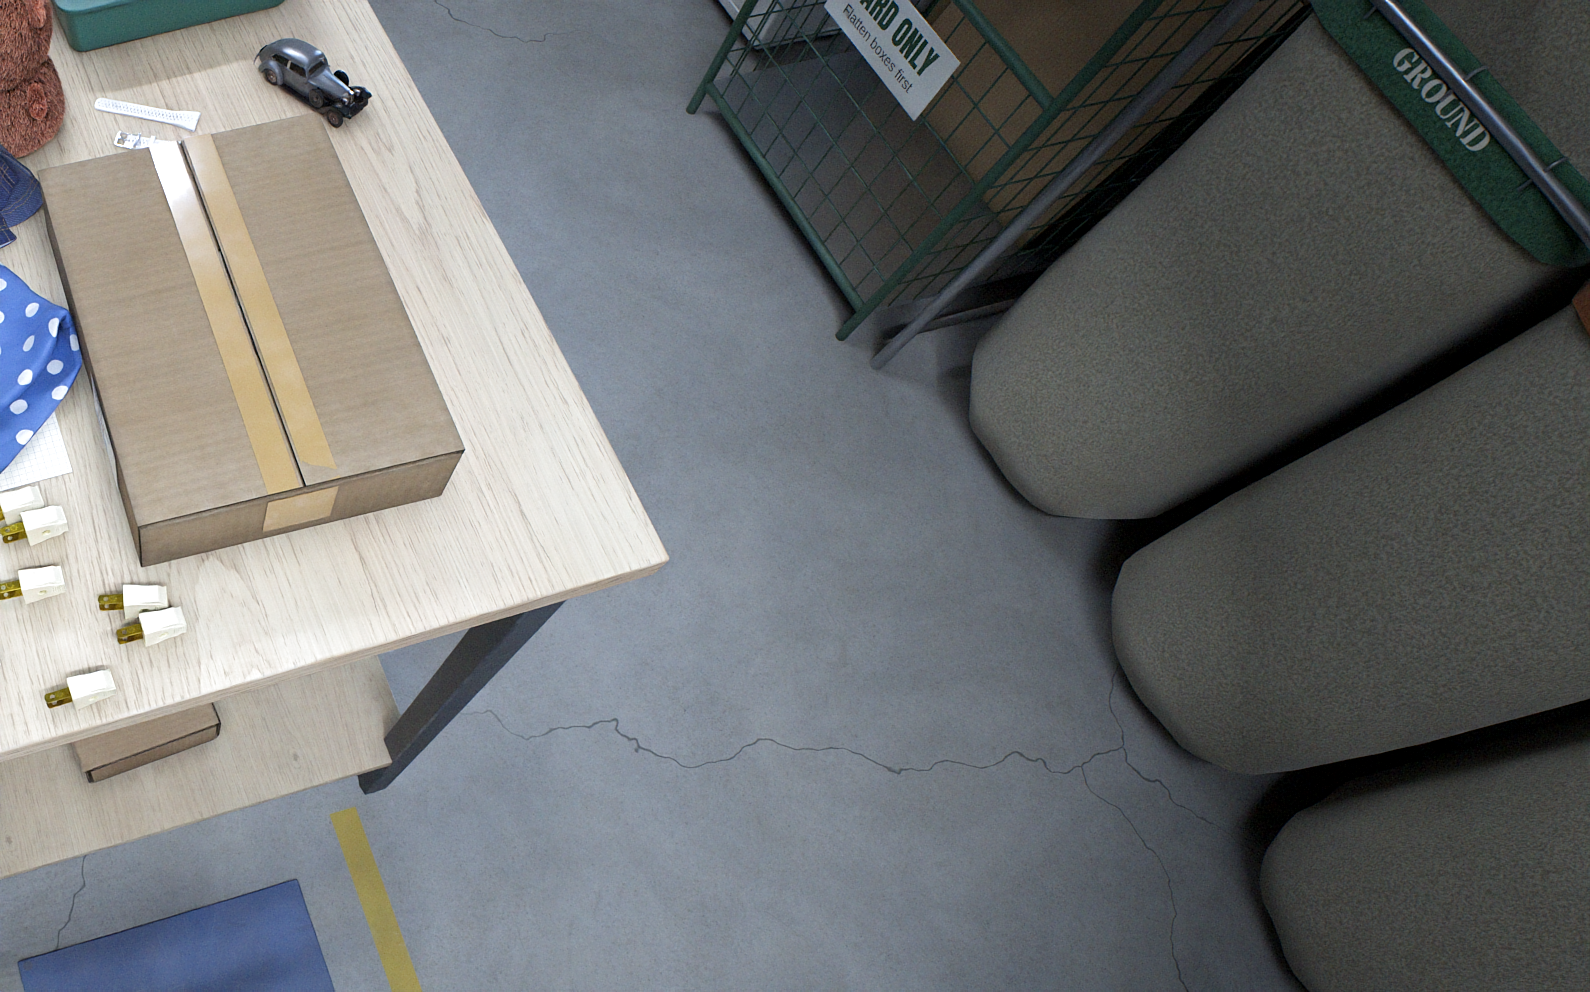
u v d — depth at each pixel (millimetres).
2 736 685
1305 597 1180
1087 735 1507
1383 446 1070
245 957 1436
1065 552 1617
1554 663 940
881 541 1635
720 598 1610
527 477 741
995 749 1506
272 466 674
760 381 1750
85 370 786
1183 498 1436
